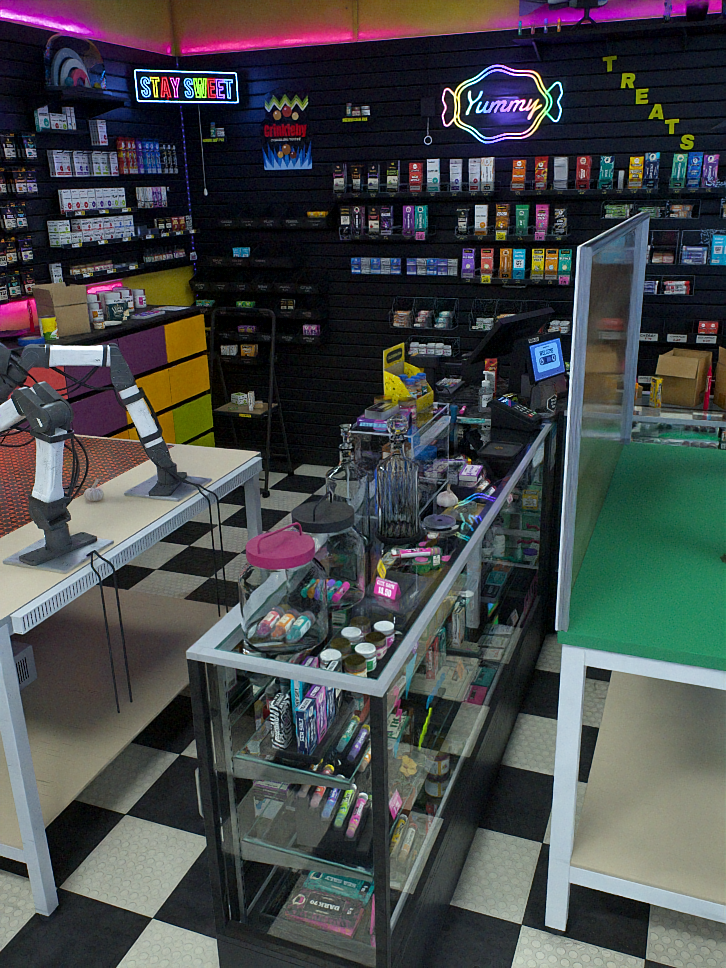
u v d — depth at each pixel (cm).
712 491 263.6
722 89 418.2
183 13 504.0
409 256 502.0
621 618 190.0
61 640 310.9
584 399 187.6
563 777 198.1
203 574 414.0
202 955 210.5
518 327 336.7
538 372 329.8
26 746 206.0
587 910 220.8
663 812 220.4
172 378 459.2
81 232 438.1
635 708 263.3
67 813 259.0
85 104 443.0
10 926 220.0
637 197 447.0
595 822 217.5
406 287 507.0
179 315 464.5
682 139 430.5
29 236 407.8
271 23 487.6
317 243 519.7
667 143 434.1
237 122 511.6
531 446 281.4
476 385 364.0
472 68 455.5
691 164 419.1
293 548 160.1
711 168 416.2
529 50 443.0
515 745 285.1
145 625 320.1
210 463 295.3
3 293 395.1
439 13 454.5
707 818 218.0
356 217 487.2
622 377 274.6
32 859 214.6
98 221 449.3
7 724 201.2
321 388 548.4
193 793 266.2
